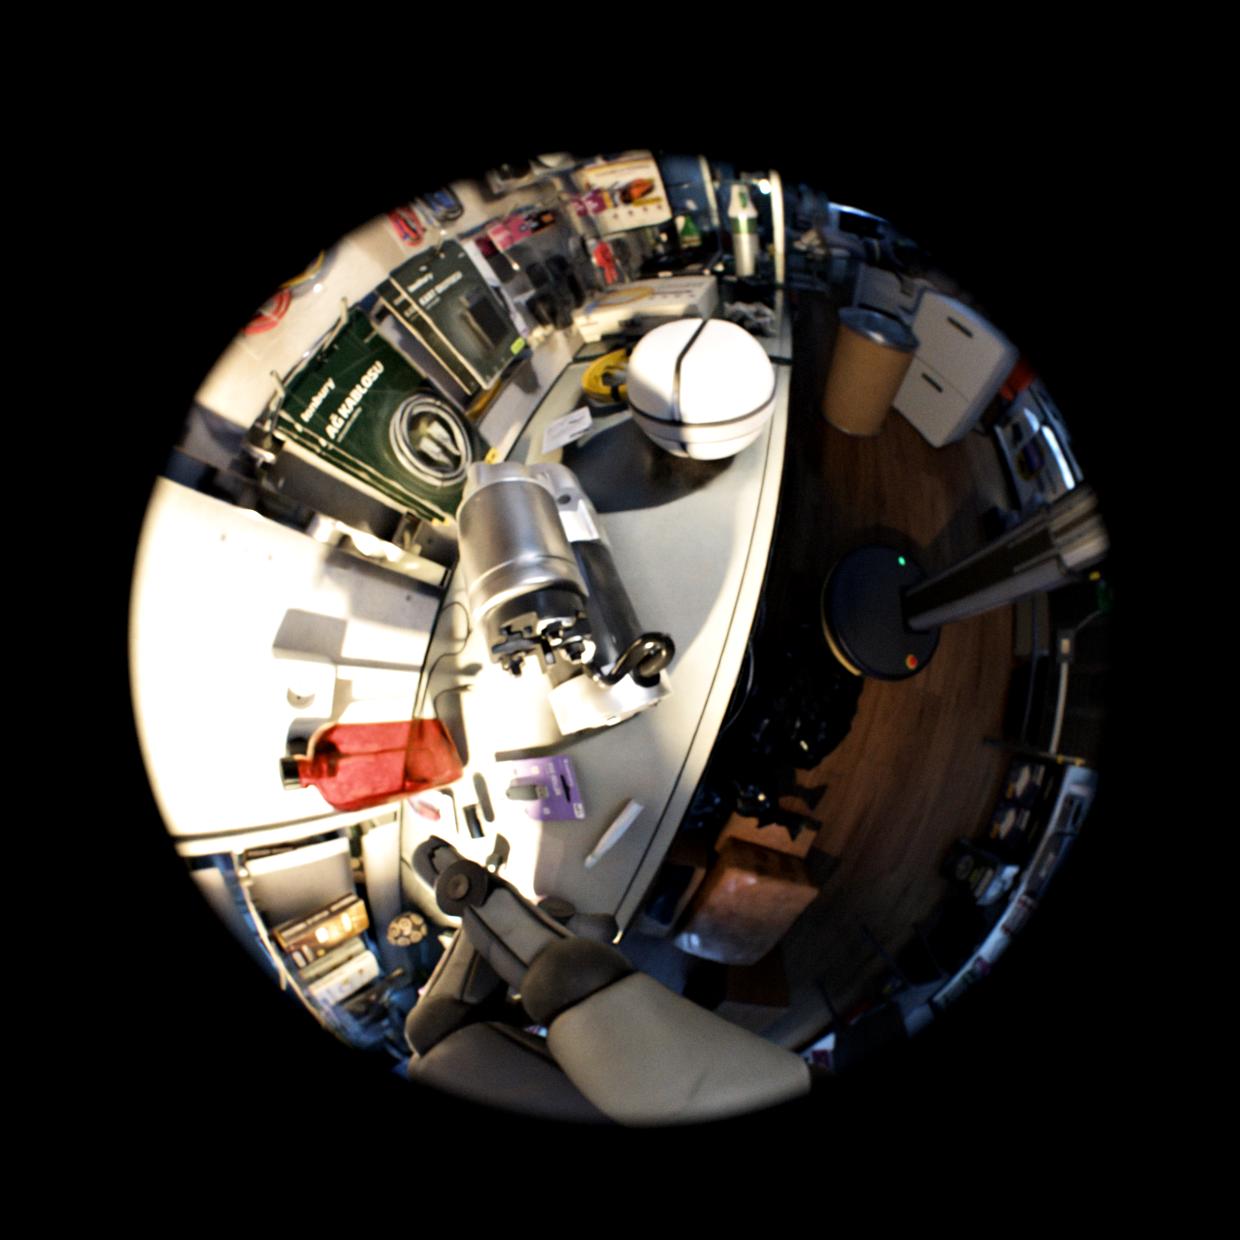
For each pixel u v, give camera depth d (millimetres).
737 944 625
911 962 453
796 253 1442
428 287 84
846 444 1121
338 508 212
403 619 347
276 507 132
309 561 198
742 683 969
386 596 311
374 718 326
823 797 965
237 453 73
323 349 68
